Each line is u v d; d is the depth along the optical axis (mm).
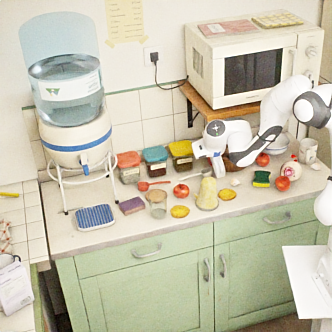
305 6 2148
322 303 1626
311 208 2132
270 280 2323
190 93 2034
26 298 1567
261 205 1987
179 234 1984
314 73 1913
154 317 2219
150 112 2193
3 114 2004
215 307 2296
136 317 2183
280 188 2024
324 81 2226
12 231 1896
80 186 2162
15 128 2051
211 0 2008
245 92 1868
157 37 2024
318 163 2165
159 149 2173
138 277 2044
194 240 2027
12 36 1854
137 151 2270
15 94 1975
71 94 1705
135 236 1877
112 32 1957
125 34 1976
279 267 2292
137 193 2093
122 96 2112
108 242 1853
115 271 1988
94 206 2015
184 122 2273
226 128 1757
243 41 1769
